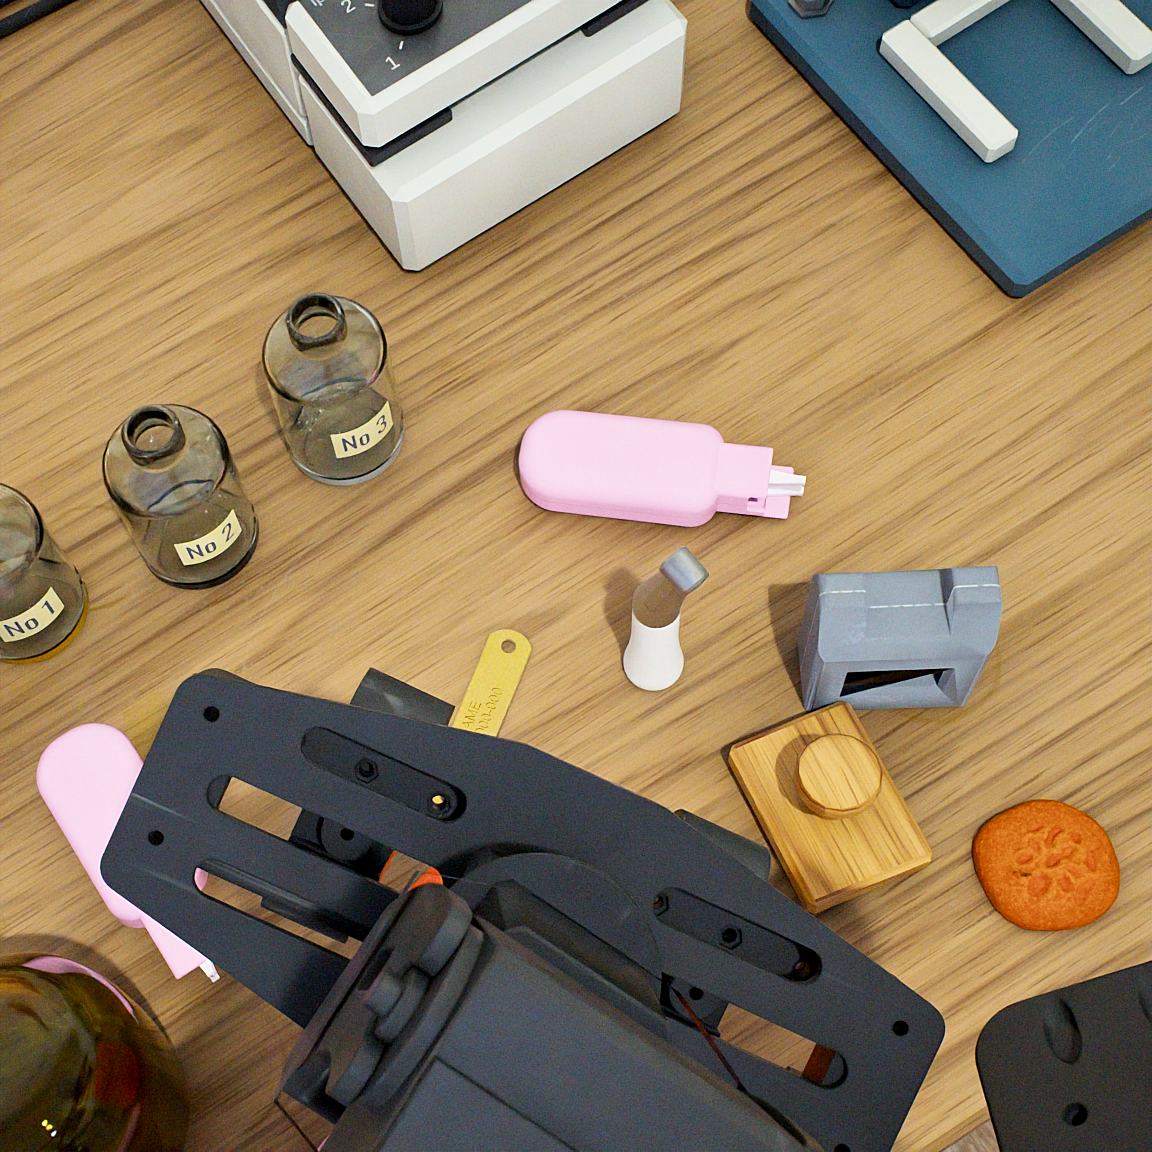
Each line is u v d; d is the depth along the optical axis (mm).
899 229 682
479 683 631
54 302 710
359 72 633
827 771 561
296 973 335
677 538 645
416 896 264
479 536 654
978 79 686
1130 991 320
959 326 665
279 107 734
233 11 712
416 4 625
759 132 705
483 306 690
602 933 299
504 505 657
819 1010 334
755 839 602
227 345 695
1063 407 648
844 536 639
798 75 712
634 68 666
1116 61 679
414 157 654
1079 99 678
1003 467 642
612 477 634
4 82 752
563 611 639
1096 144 670
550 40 653
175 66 746
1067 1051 322
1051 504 635
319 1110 276
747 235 689
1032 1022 326
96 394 693
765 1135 217
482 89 662
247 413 683
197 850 333
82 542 670
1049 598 623
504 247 698
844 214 687
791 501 646
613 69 662
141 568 663
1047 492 637
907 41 683
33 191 731
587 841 332
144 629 654
